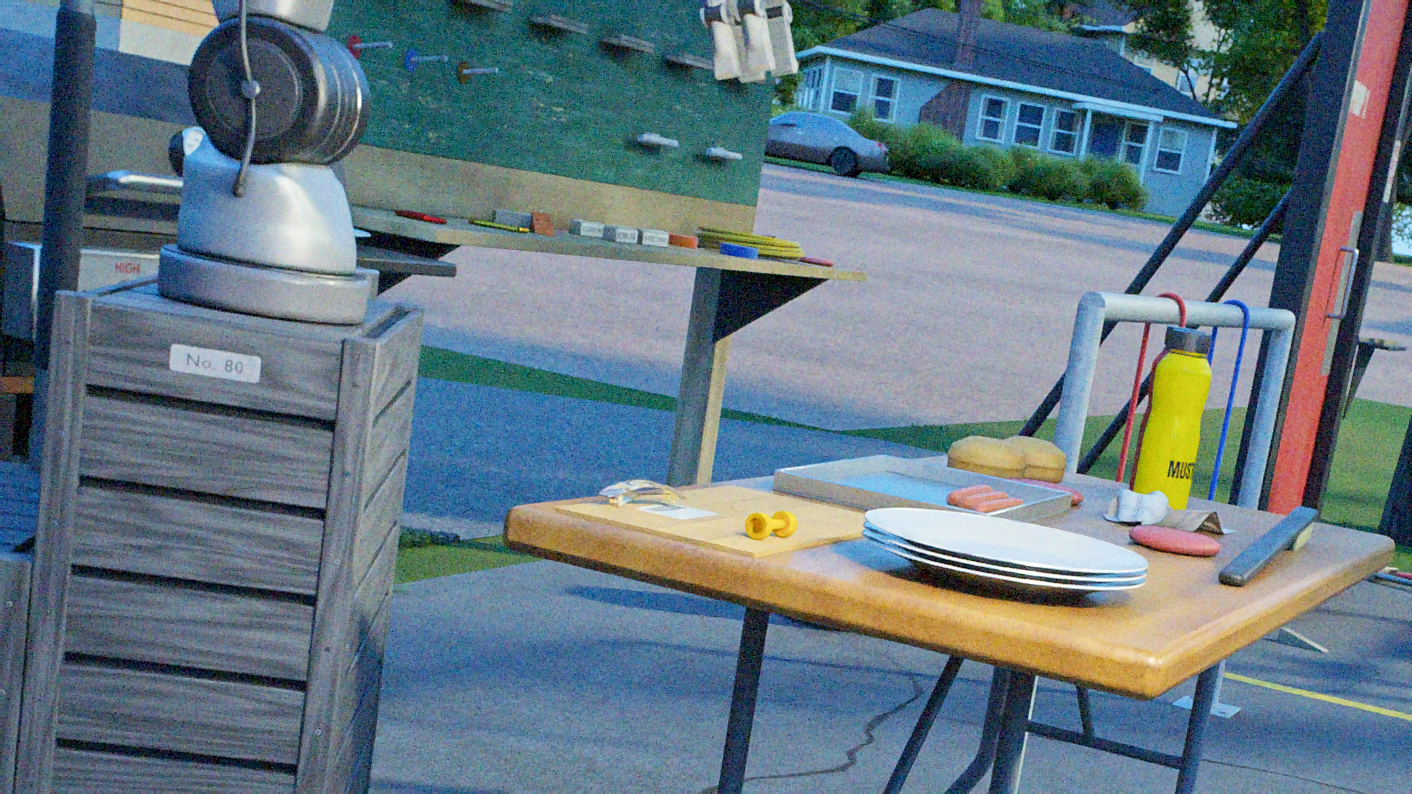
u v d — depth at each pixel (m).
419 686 4.210
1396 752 5.126
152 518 1.865
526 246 4.074
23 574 1.860
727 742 2.070
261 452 1.865
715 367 5.745
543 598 5.241
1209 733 4.987
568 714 4.186
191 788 1.924
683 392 5.770
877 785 4.046
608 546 1.871
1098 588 1.847
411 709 4.032
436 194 4.363
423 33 4.208
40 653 1.877
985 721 2.853
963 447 2.661
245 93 1.890
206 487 1.866
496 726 4.012
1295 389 6.967
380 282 4.003
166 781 1.919
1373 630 6.928
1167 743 4.810
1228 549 2.430
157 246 2.755
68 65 2.195
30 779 1.900
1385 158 7.310
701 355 5.736
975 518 2.059
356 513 1.886
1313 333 7.029
